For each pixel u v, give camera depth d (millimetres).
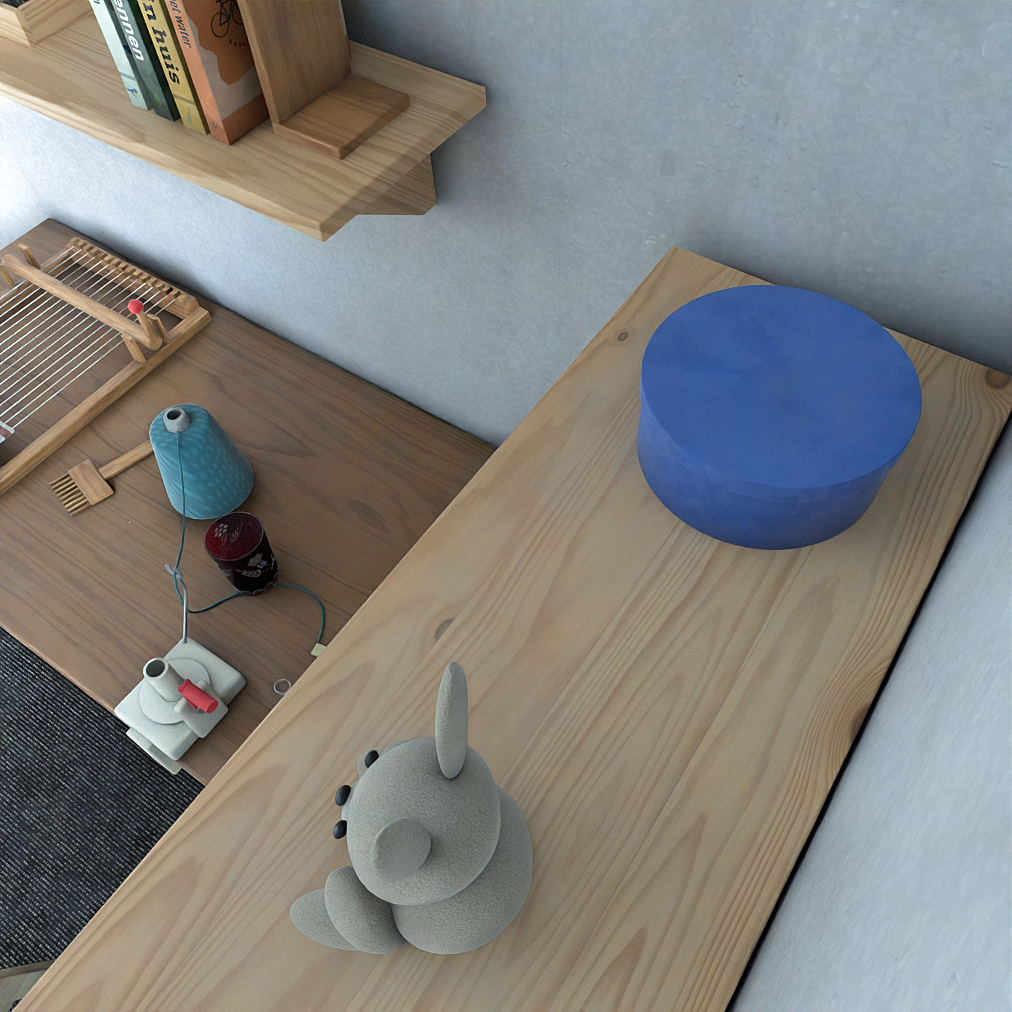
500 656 585
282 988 478
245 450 1311
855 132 663
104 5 744
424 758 385
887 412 588
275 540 1219
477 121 872
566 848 514
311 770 545
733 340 630
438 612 605
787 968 370
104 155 1361
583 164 834
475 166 918
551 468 671
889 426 581
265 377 1394
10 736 1850
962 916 191
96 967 487
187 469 1151
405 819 319
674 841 514
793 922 421
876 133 654
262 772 546
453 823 368
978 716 274
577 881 504
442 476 1272
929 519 634
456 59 832
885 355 617
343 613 1150
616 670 576
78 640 1141
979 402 694
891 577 608
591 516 645
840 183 699
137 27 740
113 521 1246
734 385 606
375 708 567
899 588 603
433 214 1012
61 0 898
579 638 590
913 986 198
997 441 711
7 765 1814
